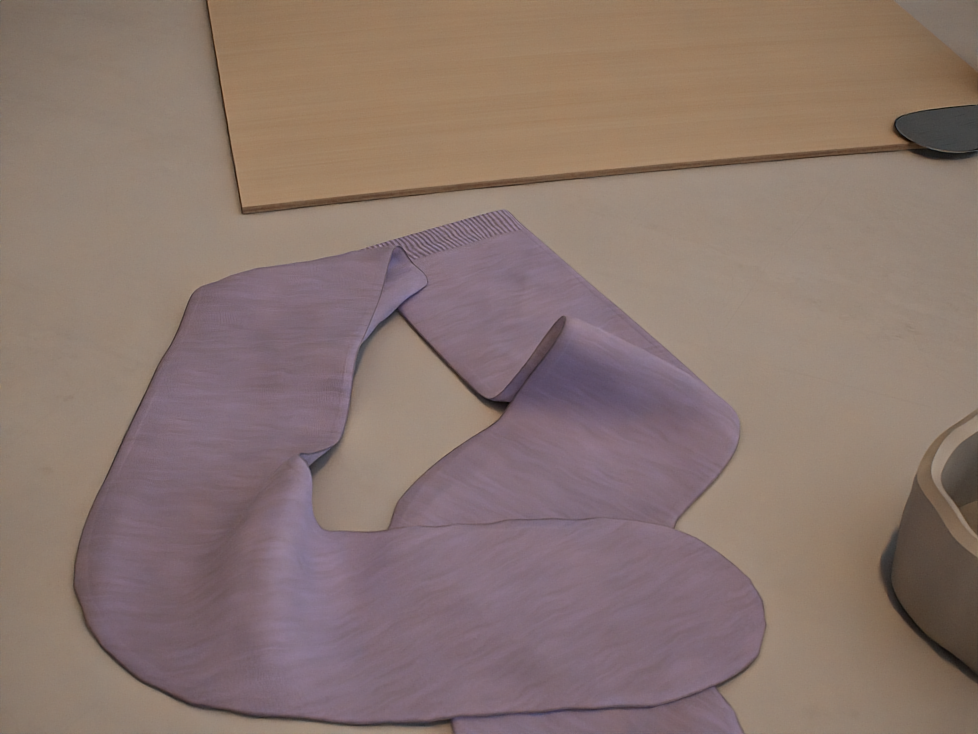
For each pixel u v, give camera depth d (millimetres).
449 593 422
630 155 644
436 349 527
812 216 612
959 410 504
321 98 688
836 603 426
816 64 732
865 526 454
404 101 686
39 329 537
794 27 771
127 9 792
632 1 794
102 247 584
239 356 514
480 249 581
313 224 600
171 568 432
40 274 568
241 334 527
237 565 414
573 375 481
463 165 634
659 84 706
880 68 731
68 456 477
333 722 388
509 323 539
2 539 444
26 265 573
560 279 564
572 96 693
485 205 614
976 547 384
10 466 472
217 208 610
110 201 615
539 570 430
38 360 521
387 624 414
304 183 620
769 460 480
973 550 384
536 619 414
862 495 466
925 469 410
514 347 527
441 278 563
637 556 436
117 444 483
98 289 559
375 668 401
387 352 527
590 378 480
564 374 481
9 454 477
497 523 448
